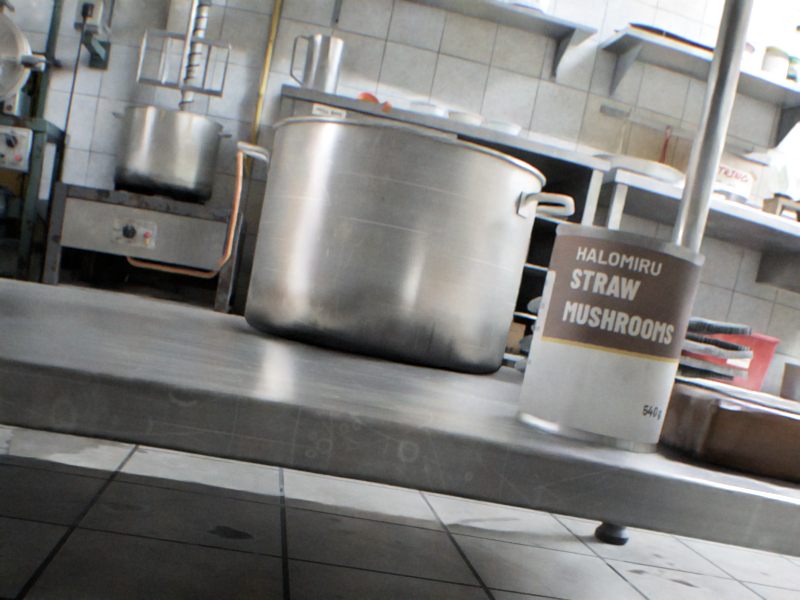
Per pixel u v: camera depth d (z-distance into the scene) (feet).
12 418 1.236
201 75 9.926
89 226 8.498
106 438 1.268
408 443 1.325
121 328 1.998
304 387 1.516
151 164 8.747
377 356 2.613
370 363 2.353
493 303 2.689
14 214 9.327
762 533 1.450
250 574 2.572
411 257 2.501
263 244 2.710
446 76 10.281
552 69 10.384
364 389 1.675
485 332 2.709
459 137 8.866
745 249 11.429
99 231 8.528
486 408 1.793
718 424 1.639
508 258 2.674
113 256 10.339
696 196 3.496
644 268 1.484
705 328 2.830
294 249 2.580
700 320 2.826
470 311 2.632
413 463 1.336
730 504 1.425
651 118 10.728
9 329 1.580
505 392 2.320
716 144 3.431
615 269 1.493
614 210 9.145
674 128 10.765
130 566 2.435
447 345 2.630
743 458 1.660
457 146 2.421
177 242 8.668
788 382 10.877
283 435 1.297
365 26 9.973
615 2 10.198
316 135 2.478
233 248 8.766
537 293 10.436
